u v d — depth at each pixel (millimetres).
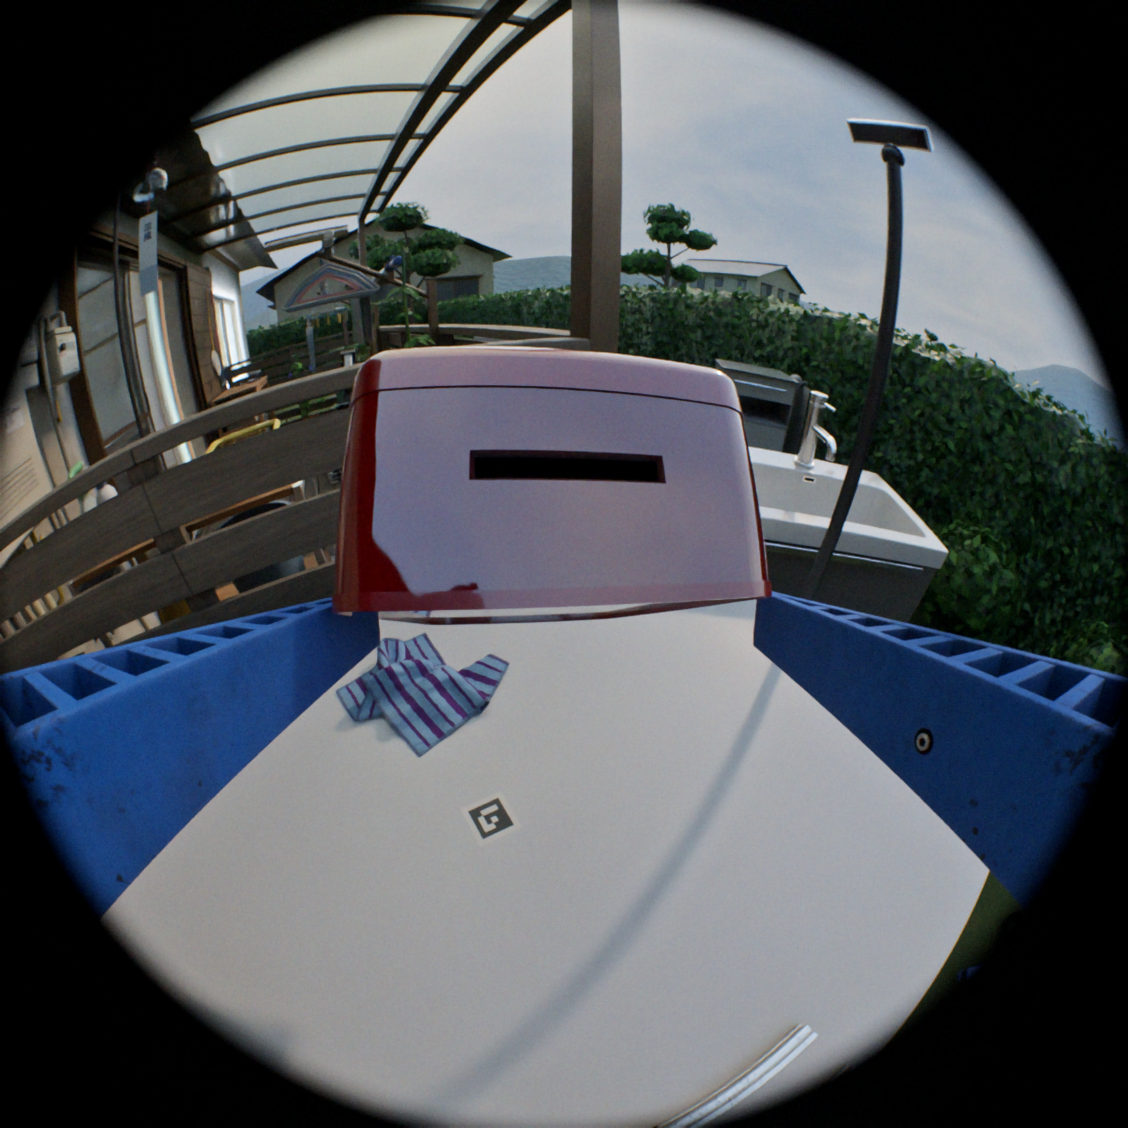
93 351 841
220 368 2801
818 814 310
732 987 185
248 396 469
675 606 144
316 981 171
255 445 498
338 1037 129
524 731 415
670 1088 109
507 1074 128
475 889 274
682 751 391
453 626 542
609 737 409
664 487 82
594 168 519
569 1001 191
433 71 733
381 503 72
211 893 204
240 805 297
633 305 3273
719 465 86
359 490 72
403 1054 131
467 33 470
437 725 413
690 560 81
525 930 245
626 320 3399
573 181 572
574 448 80
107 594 412
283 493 630
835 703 61
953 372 1290
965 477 1432
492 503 76
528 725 421
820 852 276
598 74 369
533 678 474
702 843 306
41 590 296
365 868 276
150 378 2296
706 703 440
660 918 251
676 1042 149
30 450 384
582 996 194
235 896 213
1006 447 1155
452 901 263
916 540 566
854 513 804
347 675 464
